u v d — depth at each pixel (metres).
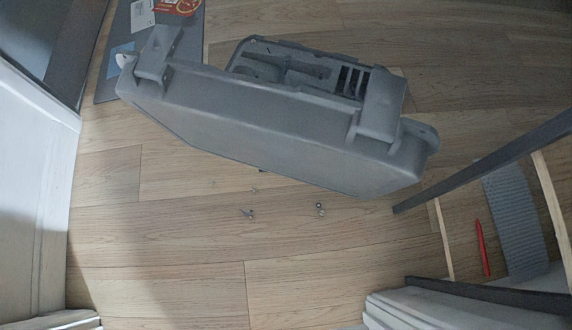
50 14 0.696
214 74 0.327
